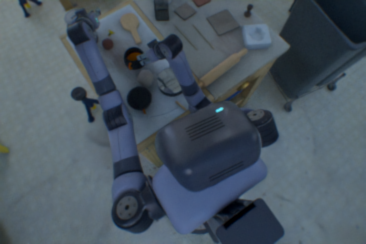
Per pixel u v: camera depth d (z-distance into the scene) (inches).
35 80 78.86
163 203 21.00
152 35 46.78
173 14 48.81
